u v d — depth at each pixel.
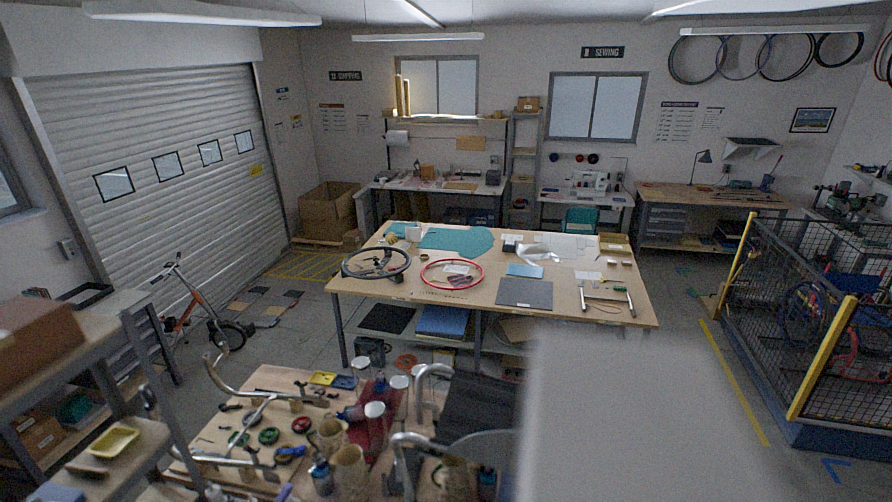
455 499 1.718
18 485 2.844
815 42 4.533
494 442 1.375
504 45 5.330
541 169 5.927
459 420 1.553
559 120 5.749
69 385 3.333
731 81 4.965
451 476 1.667
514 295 3.245
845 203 4.262
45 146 2.948
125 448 1.533
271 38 5.322
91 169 3.309
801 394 2.781
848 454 2.928
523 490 0.204
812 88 4.822
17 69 2.687
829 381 3.204
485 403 1.643
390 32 5.562
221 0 4.147
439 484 1.715
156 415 1.750
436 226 4.506
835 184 4.960
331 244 5.916
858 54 4.596
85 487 1.407
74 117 3.174
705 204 5.030
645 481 0.207
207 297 4.572
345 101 6.120
